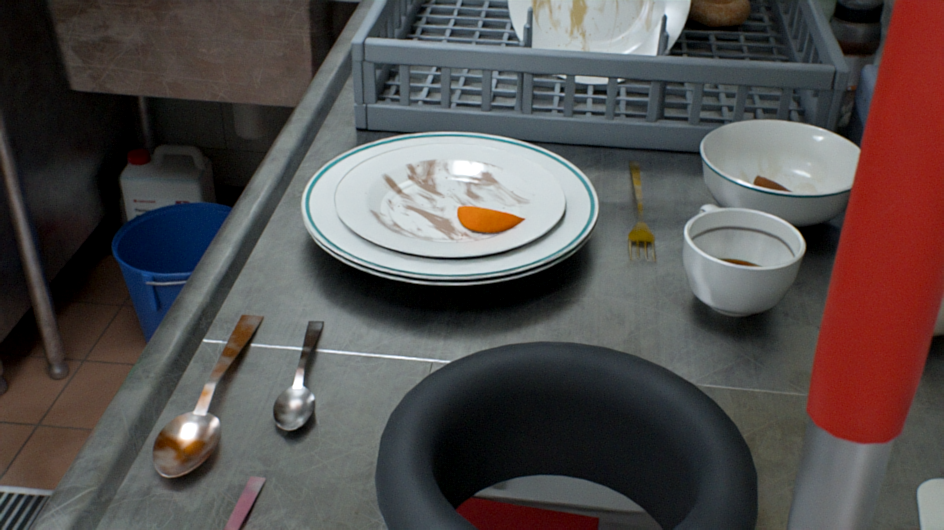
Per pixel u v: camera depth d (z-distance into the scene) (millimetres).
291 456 728
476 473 814
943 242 276
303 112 1144
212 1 1788
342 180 990
